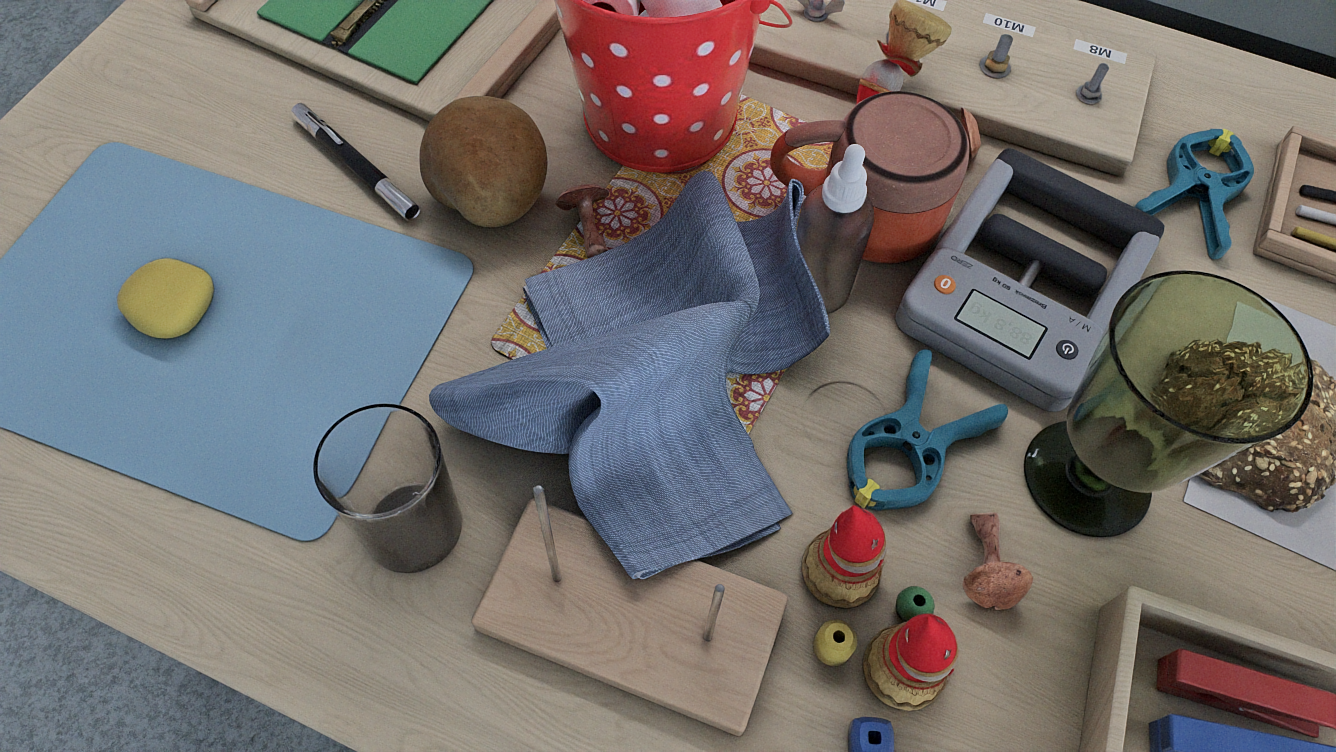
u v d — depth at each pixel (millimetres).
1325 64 1828
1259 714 541
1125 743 541
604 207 716
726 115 708
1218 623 542
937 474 607
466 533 596
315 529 593
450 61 768
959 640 573
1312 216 718
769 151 746
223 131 743
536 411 574
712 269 635
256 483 606
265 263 684
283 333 658
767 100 774
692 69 636
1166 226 725
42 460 611
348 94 765
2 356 643
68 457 613
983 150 755
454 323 667
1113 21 829
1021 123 743
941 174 633
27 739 1224
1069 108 752
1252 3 1724
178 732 1233
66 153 729
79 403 628
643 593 563
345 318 665
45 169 721
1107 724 518
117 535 589
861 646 570
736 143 749
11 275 673
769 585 586
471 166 649
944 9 801
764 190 728
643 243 681
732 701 536
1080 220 710
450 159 651
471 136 655
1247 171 733
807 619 577
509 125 665
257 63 778
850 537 517
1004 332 642
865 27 788
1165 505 618
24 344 648
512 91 771
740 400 643
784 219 651
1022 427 642
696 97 664
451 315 670
